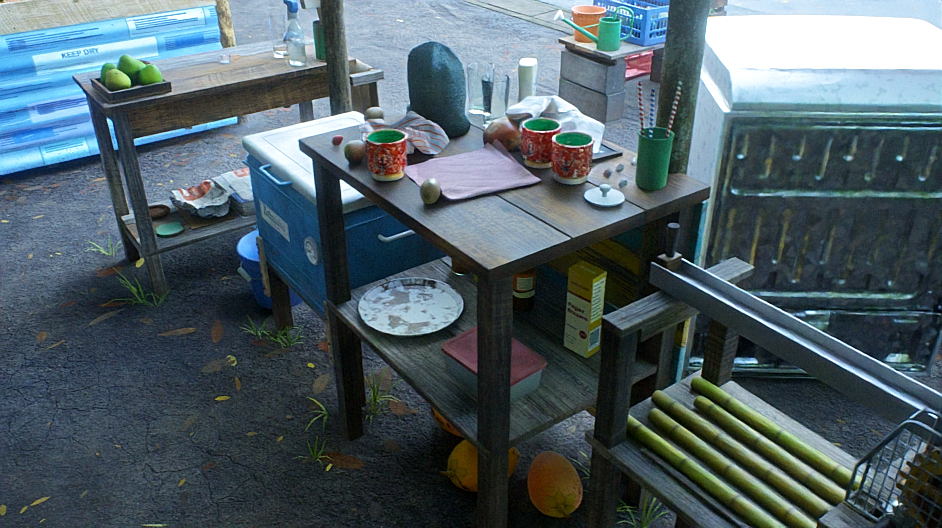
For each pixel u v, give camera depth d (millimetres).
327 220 1974
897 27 2475
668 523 2066
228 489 2173
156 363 2649
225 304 2949
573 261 2099
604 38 4343
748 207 2260
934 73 2107
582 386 1810
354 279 2218
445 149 1850
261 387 2541
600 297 1839
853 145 2164
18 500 2143
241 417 2421
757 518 1336
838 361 1256
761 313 1371
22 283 3081
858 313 2423
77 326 2833
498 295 1455
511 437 1669
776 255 2341
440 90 1875
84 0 3770
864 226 2274
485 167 1748
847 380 1209
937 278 2363
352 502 2132
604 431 1503
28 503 2134
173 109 2736
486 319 1487
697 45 1597
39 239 3380
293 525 2066
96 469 2239
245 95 2864
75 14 3771
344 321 2060
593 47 4438
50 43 3739
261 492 2163
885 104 2091
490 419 1591
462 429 1693
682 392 1650
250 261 2802
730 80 2122
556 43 5874
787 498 1404
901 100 2090
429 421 2402
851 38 2371
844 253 2319
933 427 1069
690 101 1654
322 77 3011
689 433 1506
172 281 3088
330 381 2565
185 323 2846
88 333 2797
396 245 2256
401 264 2295
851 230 2289
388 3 7009
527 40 5966
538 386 1811
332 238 2005
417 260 2325
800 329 1316
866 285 2376
